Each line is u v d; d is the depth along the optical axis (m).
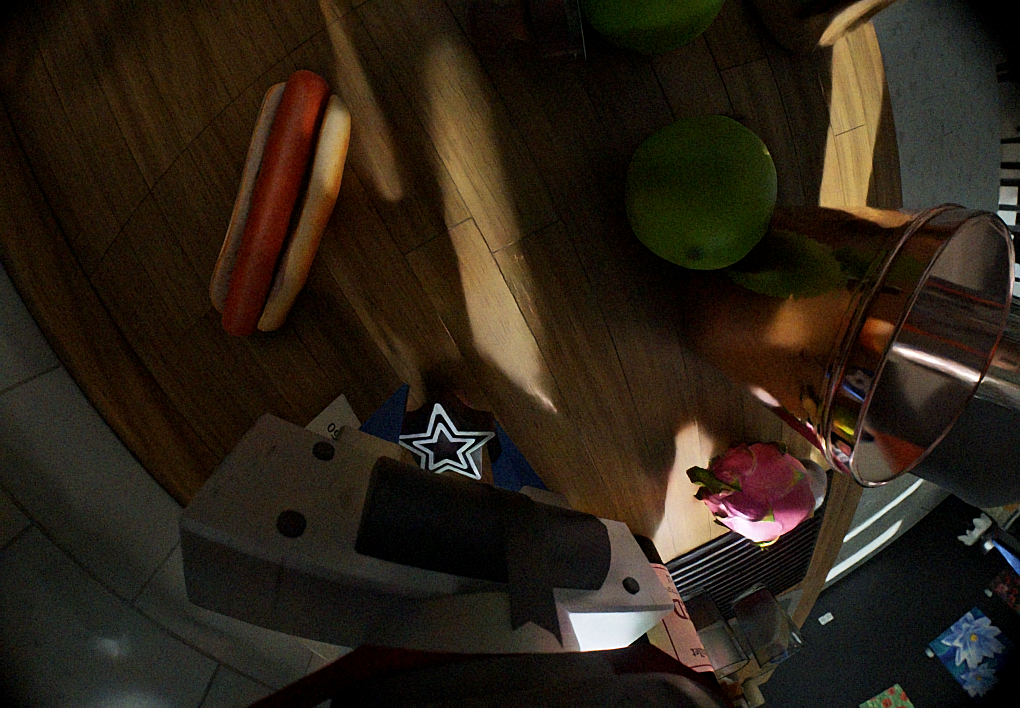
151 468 0.162
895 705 1.251
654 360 0.190
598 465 0.222
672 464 0.226
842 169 0.139
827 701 1.689
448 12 0.113
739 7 0.105
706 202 0.097
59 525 0.097
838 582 2.533
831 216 0.088
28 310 0.113
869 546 2.300
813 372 0.086
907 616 1.751
